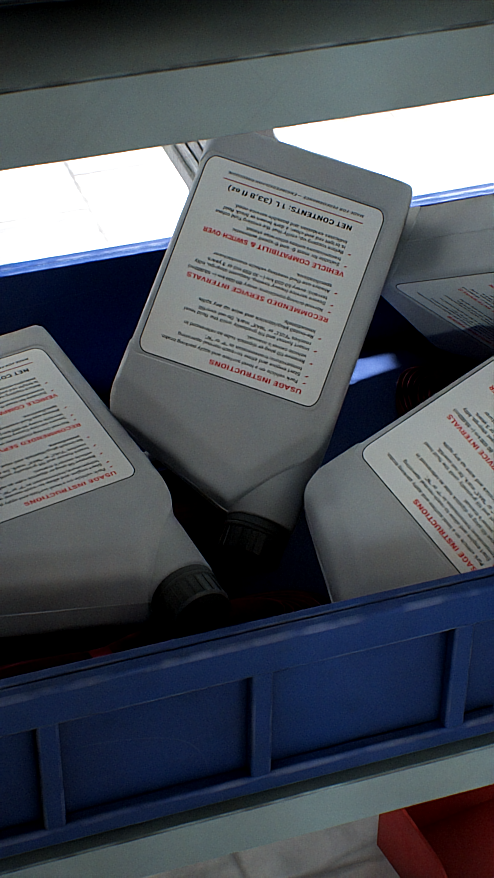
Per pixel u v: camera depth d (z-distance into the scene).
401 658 0.970
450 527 1.020
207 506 1.138
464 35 0.739
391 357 1.311
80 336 1.235
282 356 1.097
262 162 1.133
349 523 1.024
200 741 0.955
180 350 1.096
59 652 1.063
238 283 1.110
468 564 1.009
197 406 1.085
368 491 1.033
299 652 0.925
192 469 1.083
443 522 1.022
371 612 0.929
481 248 1.097
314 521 1.038
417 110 2.415
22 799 0.936
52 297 1.209
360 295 1.110
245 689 0.943
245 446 1.079
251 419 1.084
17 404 1.107
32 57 0.708
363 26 0.733
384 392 1.276
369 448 1.047
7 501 1.040
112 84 0.699
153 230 2.159
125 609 1.023
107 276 1.214
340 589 1.013
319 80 0.729
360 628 0.930
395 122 2.387
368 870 1.390
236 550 1.073
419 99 0.750
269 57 0.715
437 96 0.752
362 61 0.730
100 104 0.702
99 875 0.977
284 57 0.717
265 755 0.965
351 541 1.019
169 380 1.089
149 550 1.019
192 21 0.736
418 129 2.372
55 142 0.706
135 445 1.082
